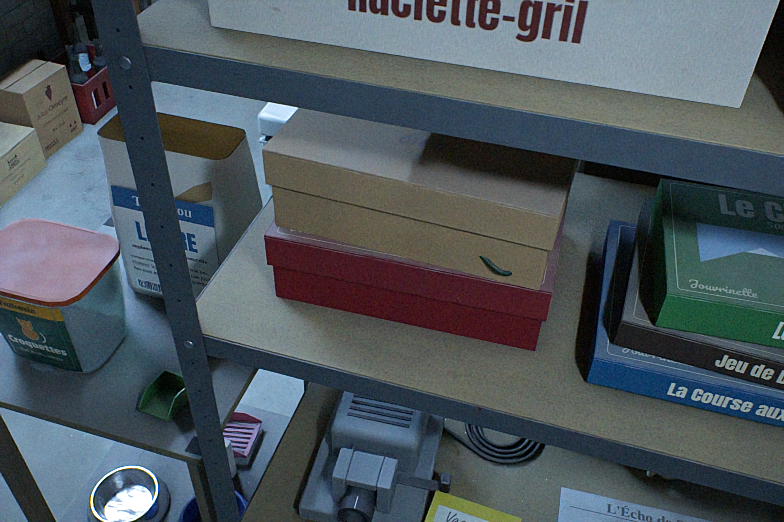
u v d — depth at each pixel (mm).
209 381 879
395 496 1176
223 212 1115
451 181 724
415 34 585
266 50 602
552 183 726
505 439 1313
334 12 592
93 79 3333
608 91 565
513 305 783
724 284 713
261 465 1608
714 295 701
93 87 3354
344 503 1109
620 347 771
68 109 3254
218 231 1132
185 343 842
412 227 761
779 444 741
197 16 646
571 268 928
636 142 531
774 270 730
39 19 3641
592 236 975
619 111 544
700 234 768
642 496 1236
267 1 602
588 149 546
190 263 1185
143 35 616
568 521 1199
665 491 1244
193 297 788
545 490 1240
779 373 718
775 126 534
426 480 1192
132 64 617
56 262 1089
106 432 1078
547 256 751
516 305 782
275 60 589
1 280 1058
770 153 509
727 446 738
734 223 783
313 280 844
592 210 1017
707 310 706
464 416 784
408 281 801
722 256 743
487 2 552
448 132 572
